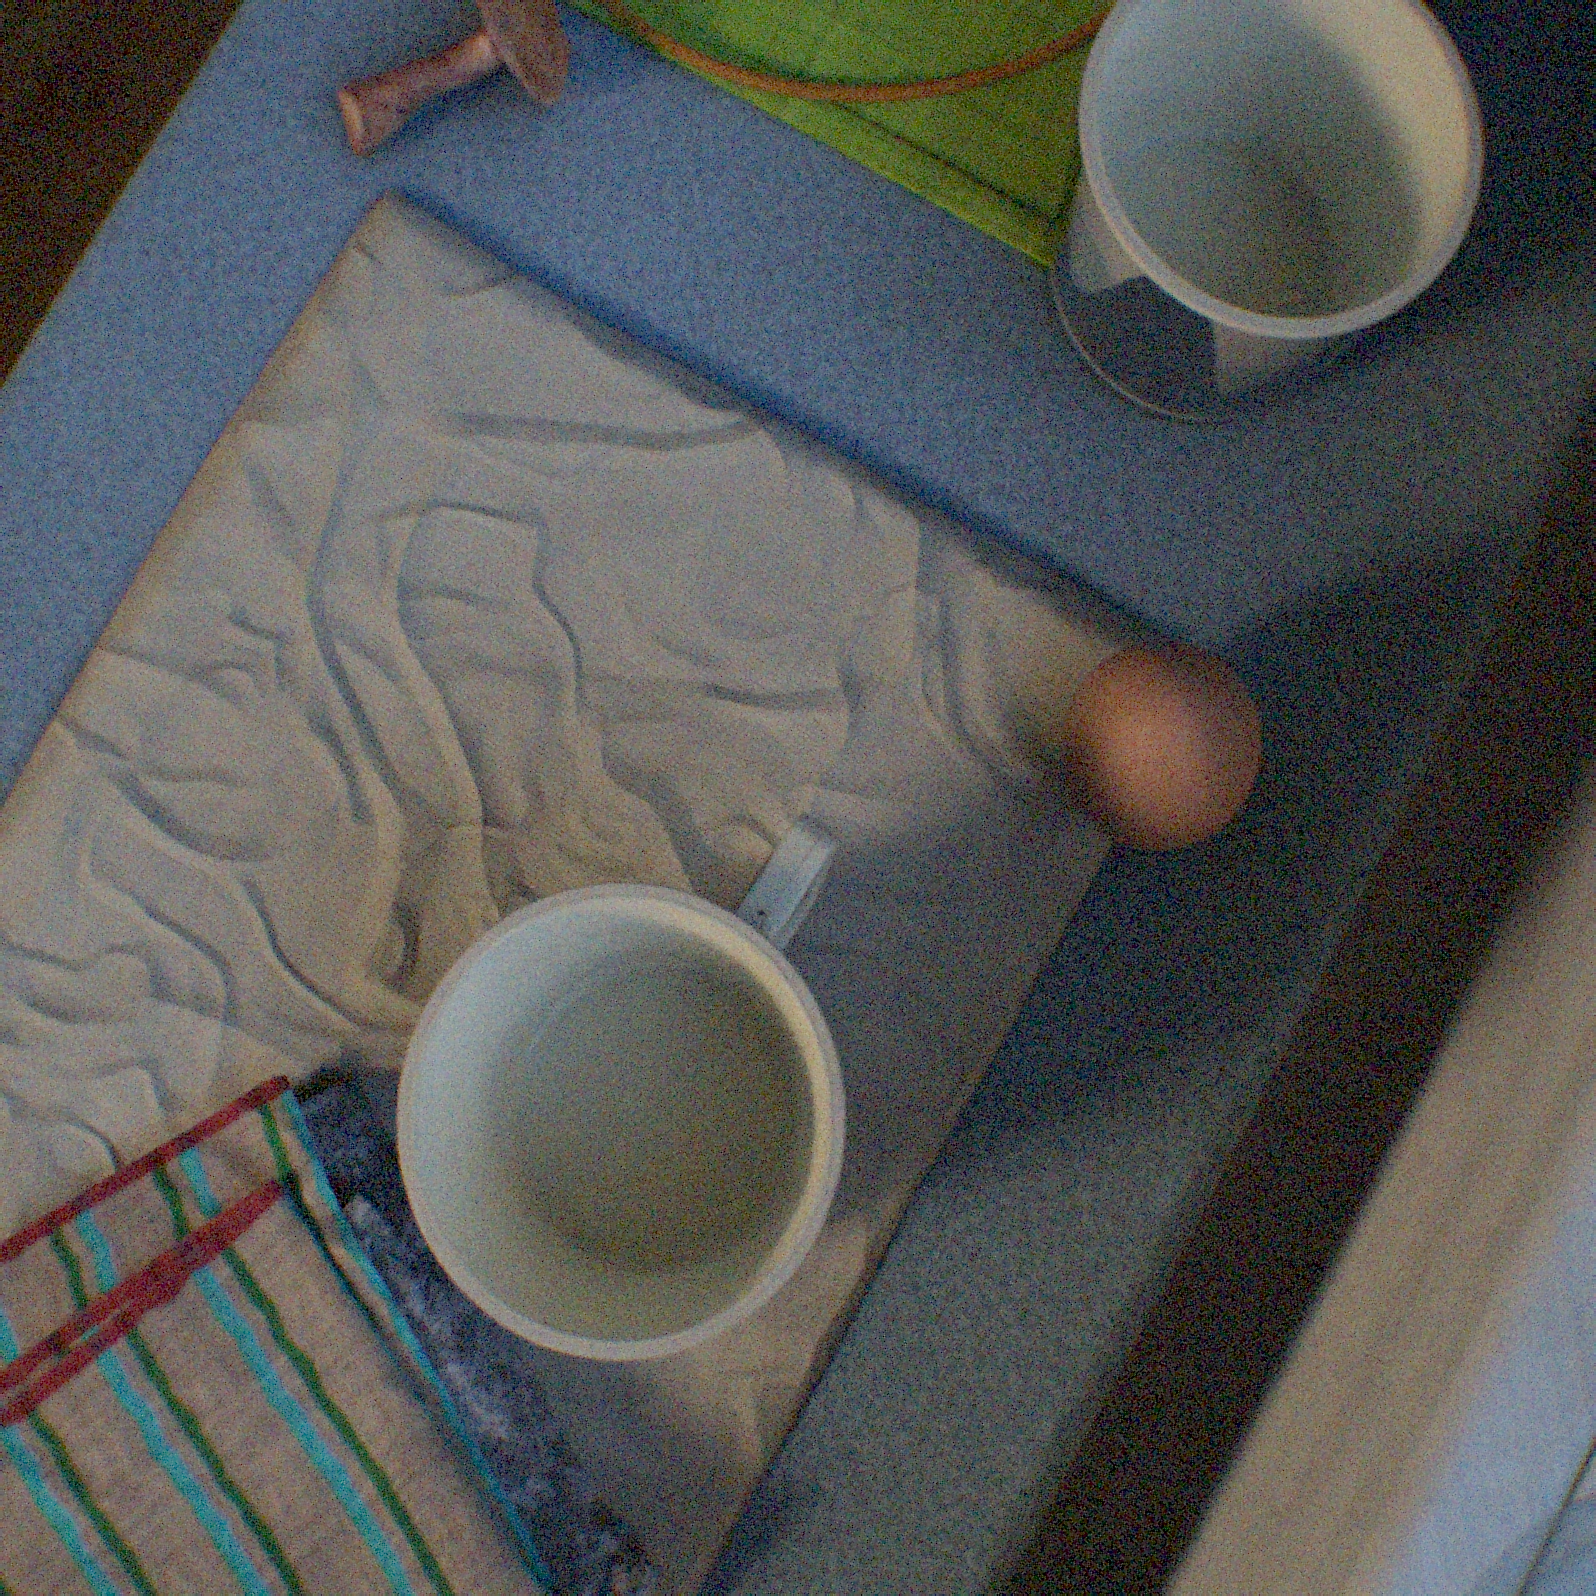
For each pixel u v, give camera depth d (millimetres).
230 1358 424
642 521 466
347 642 464
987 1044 451
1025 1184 448
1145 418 470
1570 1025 403
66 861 458
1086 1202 447
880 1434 441
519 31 455
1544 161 477
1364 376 471
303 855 458
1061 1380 442
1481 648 470
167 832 459
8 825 460
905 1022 451
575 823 458
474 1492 417
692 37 483
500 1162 430
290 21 489
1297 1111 606
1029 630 460
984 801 456
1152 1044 451
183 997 454
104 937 456
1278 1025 453
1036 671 459
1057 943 455
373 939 456
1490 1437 289
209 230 482
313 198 482
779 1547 438
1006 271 476
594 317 475
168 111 1445
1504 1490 288
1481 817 568
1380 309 390
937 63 481
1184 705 401
